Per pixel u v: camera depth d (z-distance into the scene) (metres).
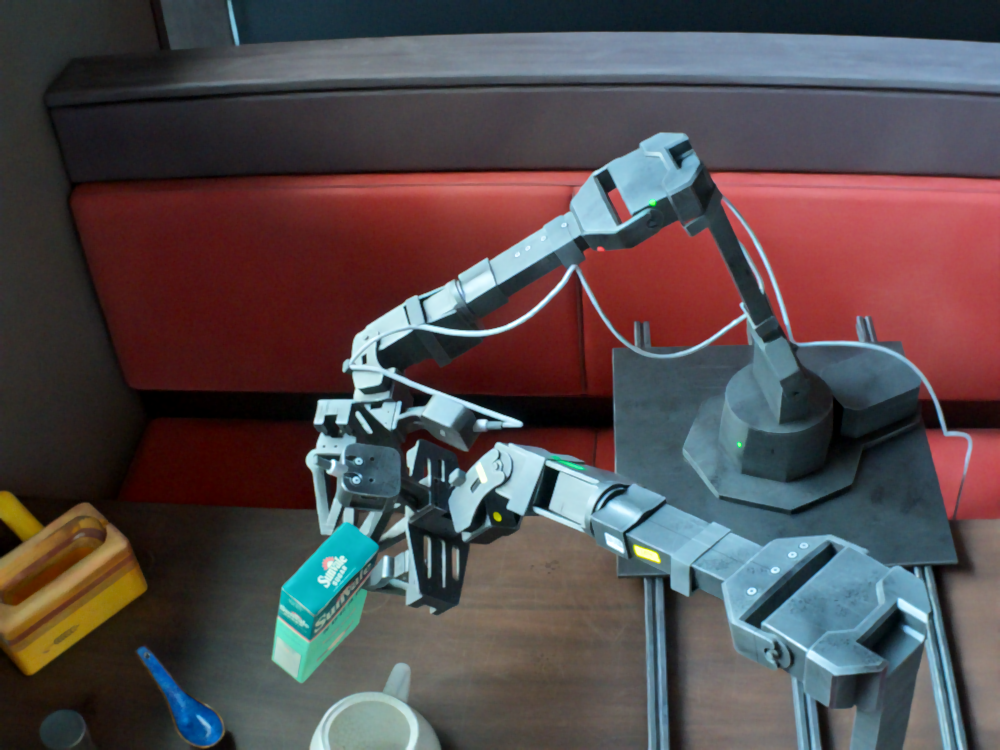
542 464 0.988
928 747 1.220
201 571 1.479
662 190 1.219
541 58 1.663
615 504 0.945
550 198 1.731
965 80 1.569
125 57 1.787
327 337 1.922
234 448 2.047
